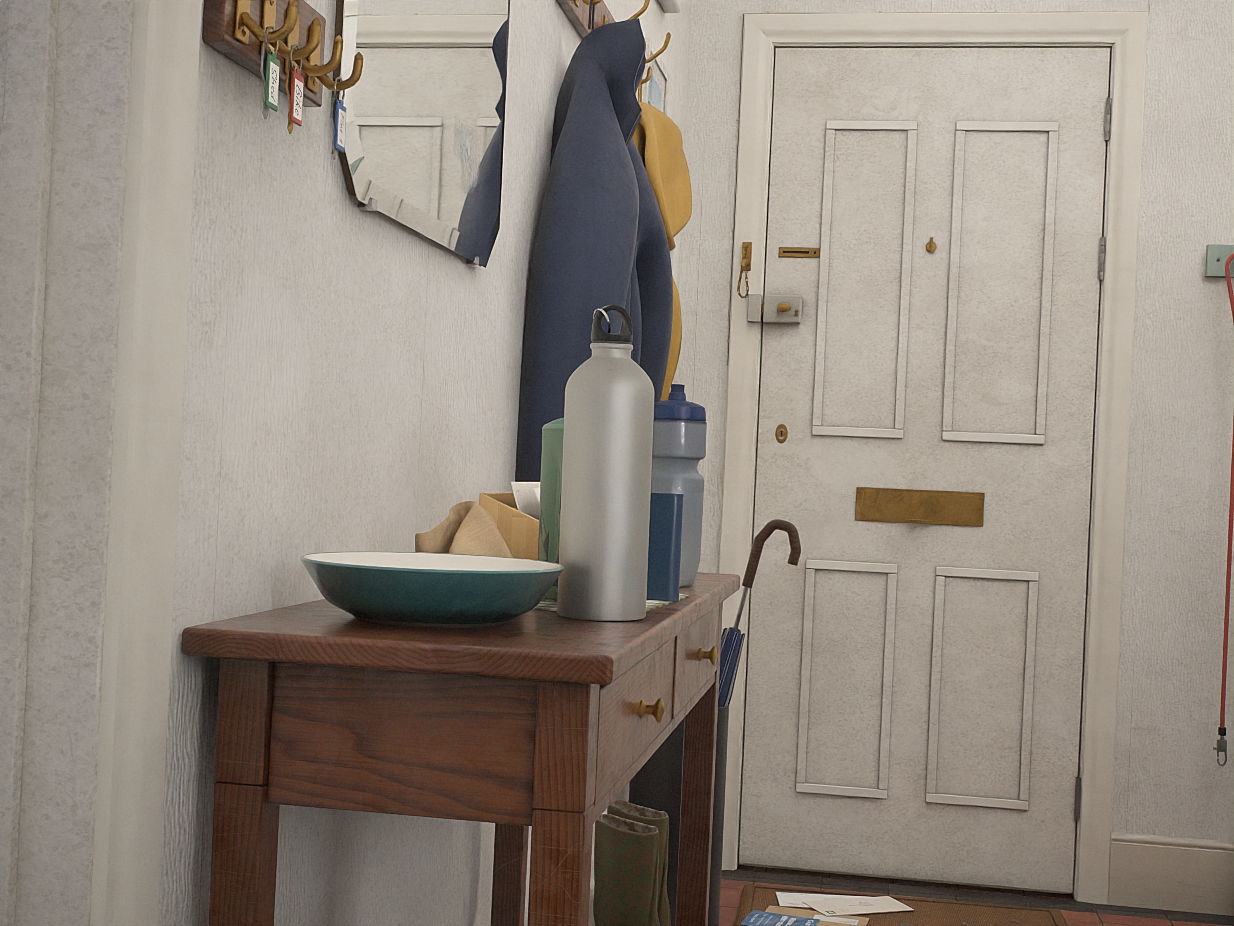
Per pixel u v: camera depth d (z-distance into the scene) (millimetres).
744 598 3194
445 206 1754
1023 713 3637
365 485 1575
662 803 3121
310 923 1475
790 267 3749
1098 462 3611
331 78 1431
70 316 1058
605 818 2760
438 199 1726
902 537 3696
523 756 1154
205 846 1233
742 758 3771
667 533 1572
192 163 1119
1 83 1069
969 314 3676
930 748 3671
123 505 1057
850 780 3709
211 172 1190
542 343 2165
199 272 1177
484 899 2144
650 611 1475
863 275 3719
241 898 1181
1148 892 3573
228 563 1253
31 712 1059
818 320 3729
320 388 1438
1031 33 3647
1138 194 3597
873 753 3701
